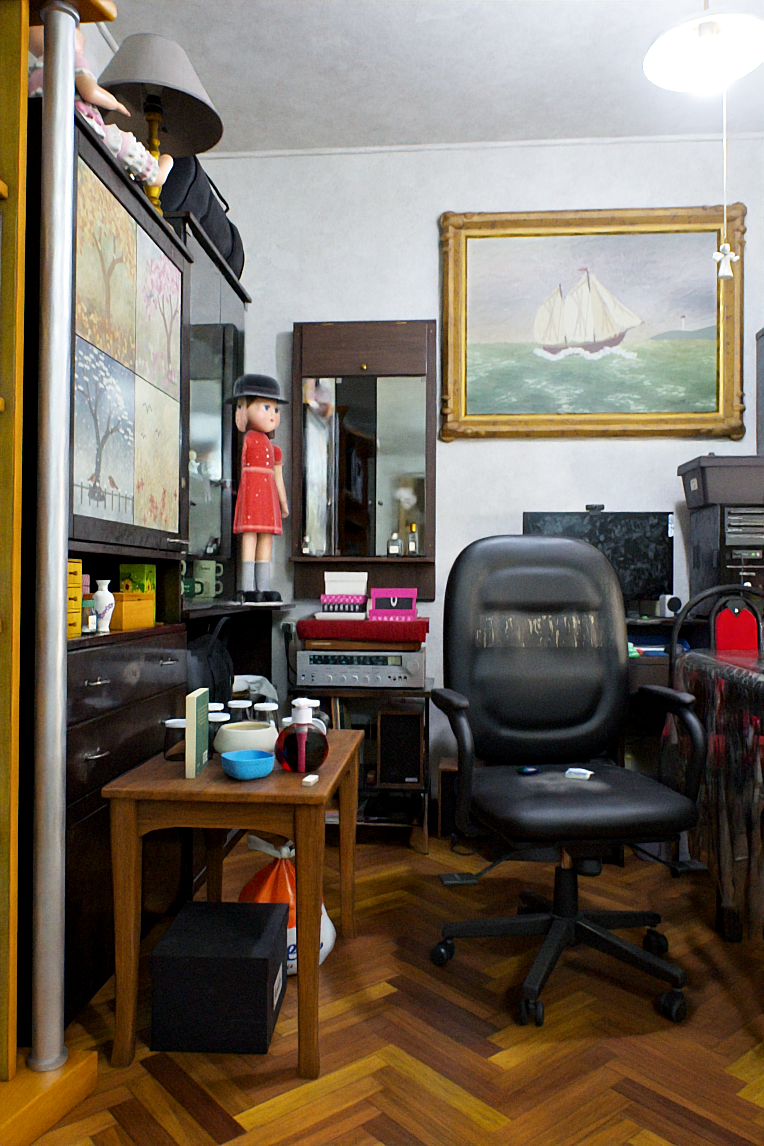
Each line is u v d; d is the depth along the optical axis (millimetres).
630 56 2892
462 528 3470
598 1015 1874
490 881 2719
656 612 3398
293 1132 1467
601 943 1989
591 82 3046
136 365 2047
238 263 3138
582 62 2929
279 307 3548
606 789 1994
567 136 3418
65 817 1666
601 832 1820
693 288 3378
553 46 2842
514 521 3452
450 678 2231
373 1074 1644
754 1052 1726
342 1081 1620
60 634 1546
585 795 1915
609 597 2323
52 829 1534
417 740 3015
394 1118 1508
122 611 2034
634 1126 1488
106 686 1863
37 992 1527
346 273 3525
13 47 1507
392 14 2687
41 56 1831
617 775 2114
